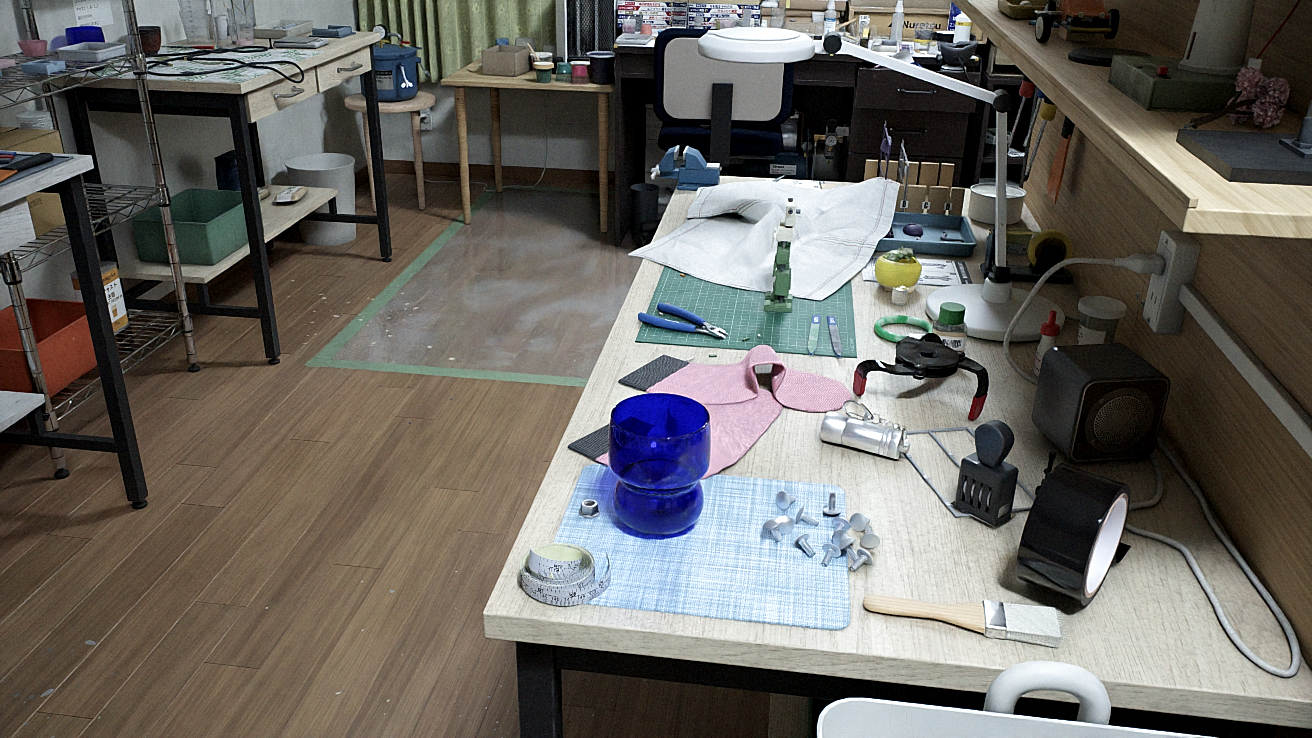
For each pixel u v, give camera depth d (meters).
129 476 2.201
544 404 2.696
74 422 2.576
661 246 1.576
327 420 2.603
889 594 0.834
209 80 2.579
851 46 1.237
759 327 1.311
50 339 2.325
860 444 1.027
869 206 1.671
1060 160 1.508
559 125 4.493
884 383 1.177
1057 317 1.318
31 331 2.205
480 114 4.523
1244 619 0.812
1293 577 0.803
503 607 0.813
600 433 1.057
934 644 0.781
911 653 0.771
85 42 2.482
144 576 2.027
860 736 0.718
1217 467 0.956
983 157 3.729
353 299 3.329
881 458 1.026
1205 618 0.812
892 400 1.139
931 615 0.802
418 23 4.285
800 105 4.145
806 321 1.330
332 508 2.249
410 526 2.192
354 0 4.340
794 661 0.783
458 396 2.730
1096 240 1.390
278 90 2.772
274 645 1.853
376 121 3.438
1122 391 0.983
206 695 1.740
